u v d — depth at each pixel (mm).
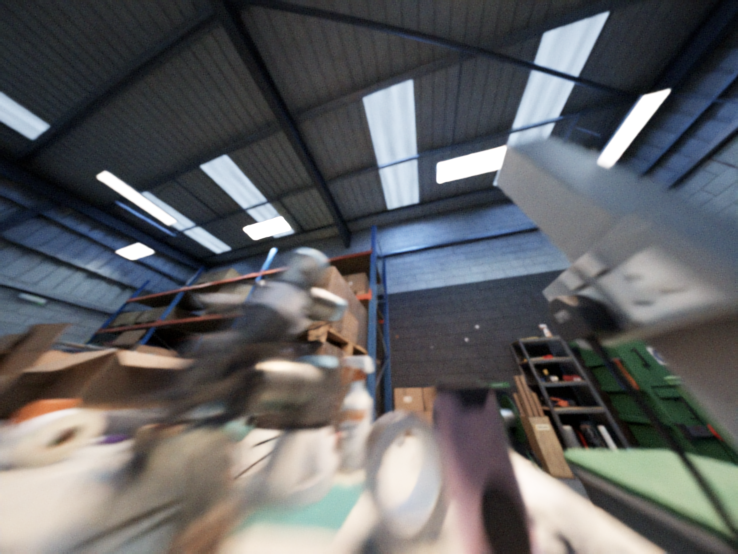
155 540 82
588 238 201
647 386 1577
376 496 162
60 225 4035
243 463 131
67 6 2047
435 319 3338
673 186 2761
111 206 4661
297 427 269
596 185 202
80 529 101
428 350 3037
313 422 279
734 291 92
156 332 4236
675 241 112
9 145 3293
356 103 3079
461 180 4396
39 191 3670
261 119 3215
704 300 103
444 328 3190
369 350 2068
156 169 3890
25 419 434
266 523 185
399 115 3315
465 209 5057
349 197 4771
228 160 3913
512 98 3021
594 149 3736
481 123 3353
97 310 4323
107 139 3328
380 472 174
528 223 4131
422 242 4697
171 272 6075
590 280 176
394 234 5214
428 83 2860
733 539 91
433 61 2650
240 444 140
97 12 2113
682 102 2605
